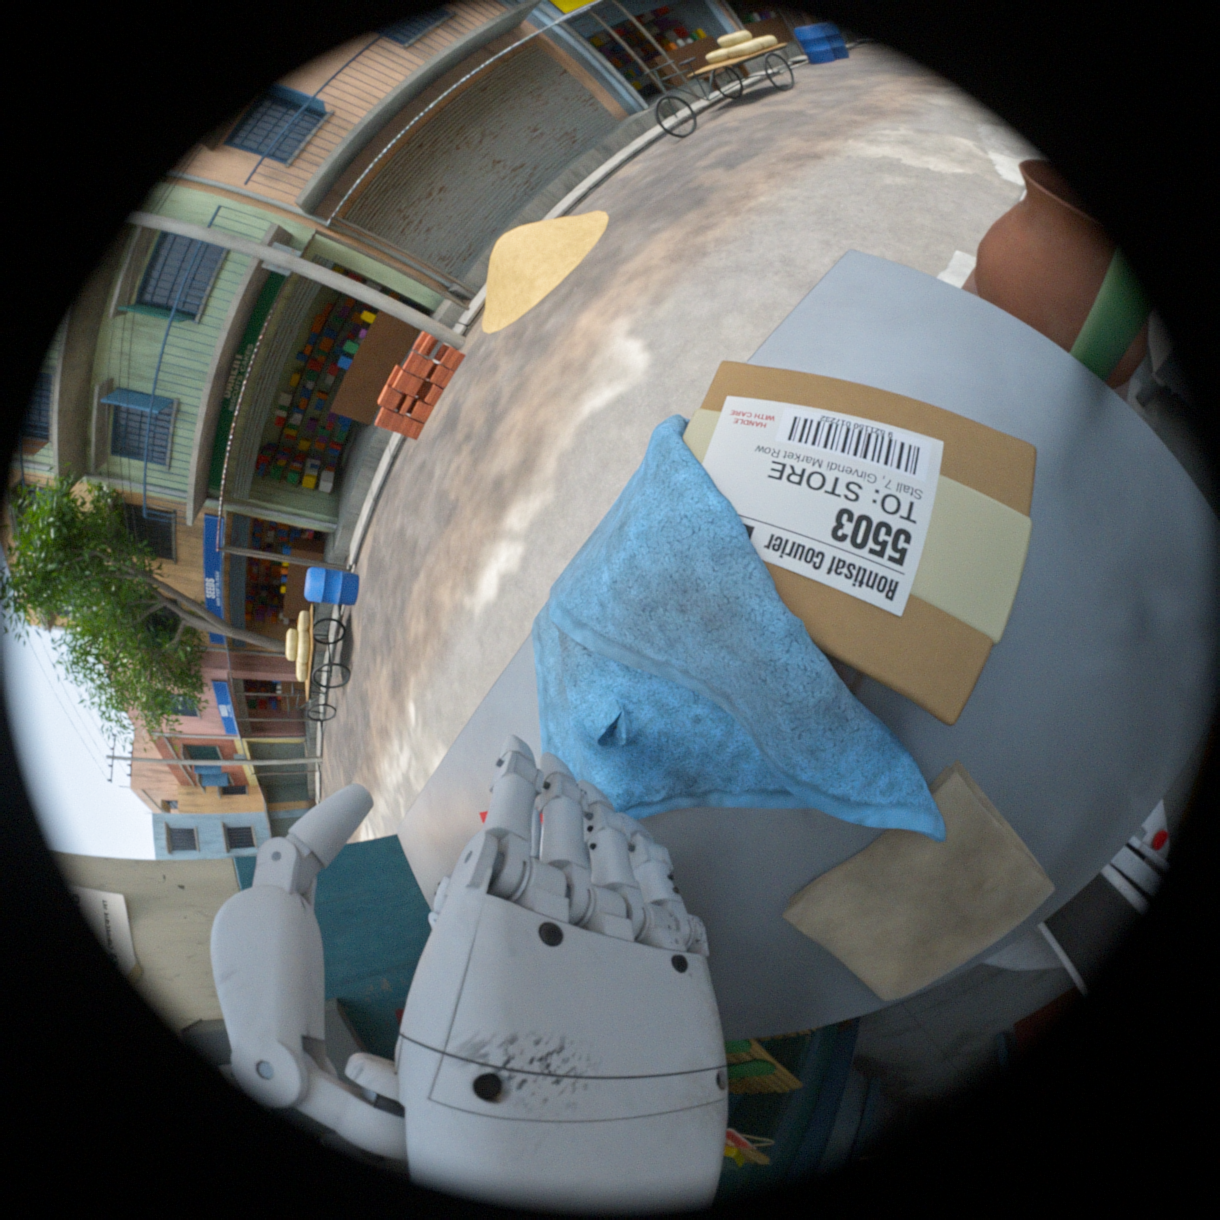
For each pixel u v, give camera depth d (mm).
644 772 177
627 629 160
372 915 383
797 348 169
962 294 90
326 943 274
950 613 77
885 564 92
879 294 129
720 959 146
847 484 102
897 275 118
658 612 145
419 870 419
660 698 169
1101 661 52
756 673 112
